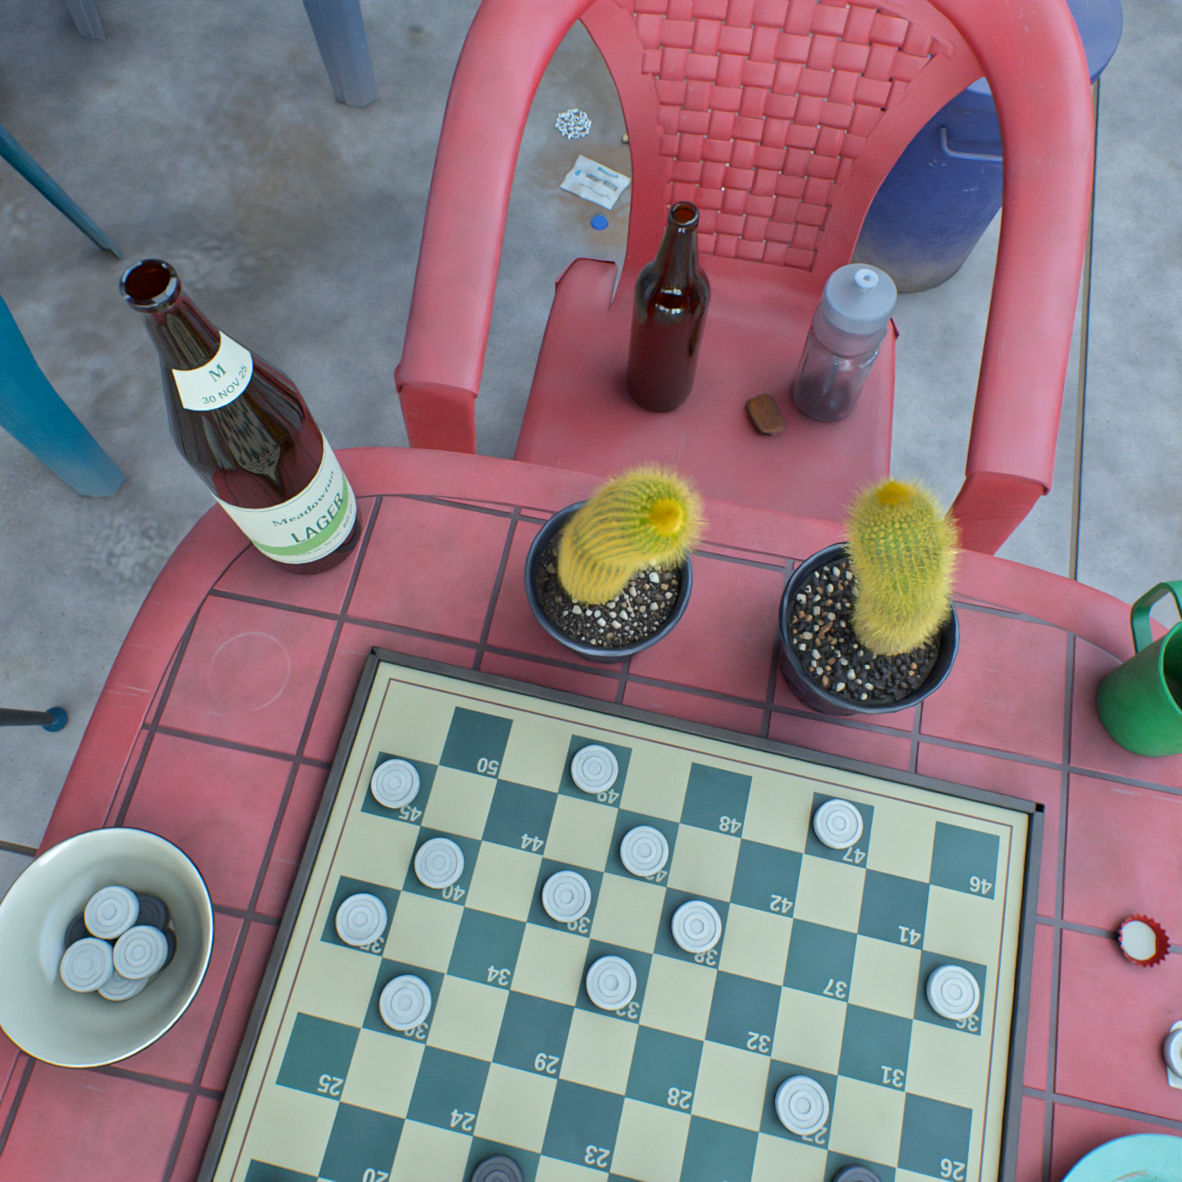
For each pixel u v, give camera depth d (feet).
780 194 3.372
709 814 2.097
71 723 4.521
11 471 4.948
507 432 5.056
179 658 2.243
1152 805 2.154
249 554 2.327
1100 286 5.405
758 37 3.004
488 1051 1.937
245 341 5.221
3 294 5.302
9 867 4.304
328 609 2.283
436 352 2.715
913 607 1.771
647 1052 1.940
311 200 5.533
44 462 4.638
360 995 1.969
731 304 3.702
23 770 4.446
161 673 2.228
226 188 5.558
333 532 2.170
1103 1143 1.931
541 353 3.649
